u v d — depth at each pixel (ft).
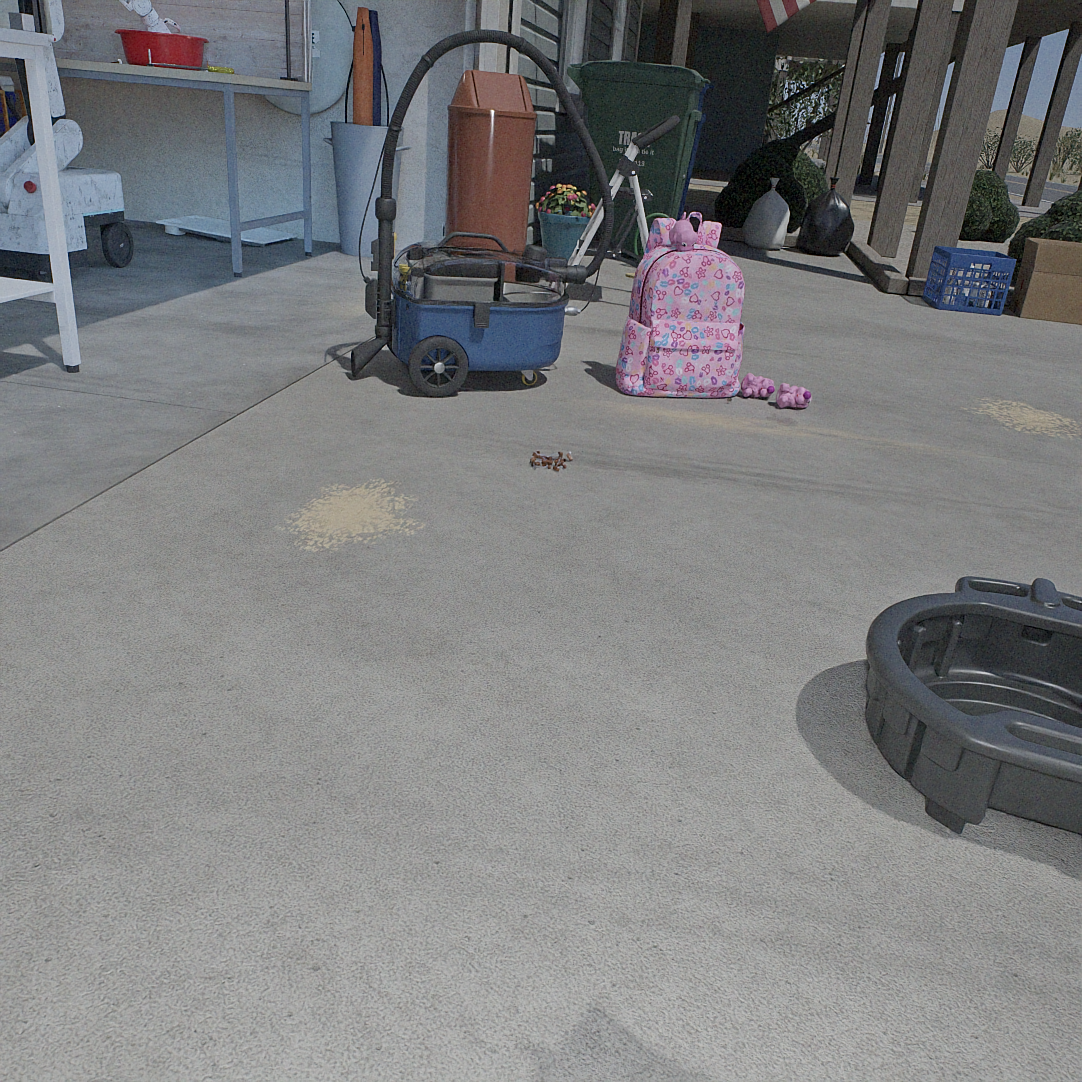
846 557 6.195
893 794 3.973
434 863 3.392
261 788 3.678
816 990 3.026
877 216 22.683
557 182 21.078
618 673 4.661
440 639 4.815
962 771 3.610
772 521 6.663
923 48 21.178
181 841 3.387
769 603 5.494
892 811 3.871
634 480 7.190
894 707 3.833
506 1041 2.768
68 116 17.353
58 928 2.999
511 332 8.780
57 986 2.810
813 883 3.459
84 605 4.828
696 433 8.429
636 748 4.115
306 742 3.962
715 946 3.154
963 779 3.614
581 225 16.627
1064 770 3.376
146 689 4.210
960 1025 2.950
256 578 5.248
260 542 5.668
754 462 7.823
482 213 11.862
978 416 9.801
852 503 7.129
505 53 15.087
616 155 17.908
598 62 17.251
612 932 3.172
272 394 8.452
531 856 3.464
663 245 9.266
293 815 3.556
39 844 3.317
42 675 4.241
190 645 4.569
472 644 4.797
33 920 3.020
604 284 15.601
